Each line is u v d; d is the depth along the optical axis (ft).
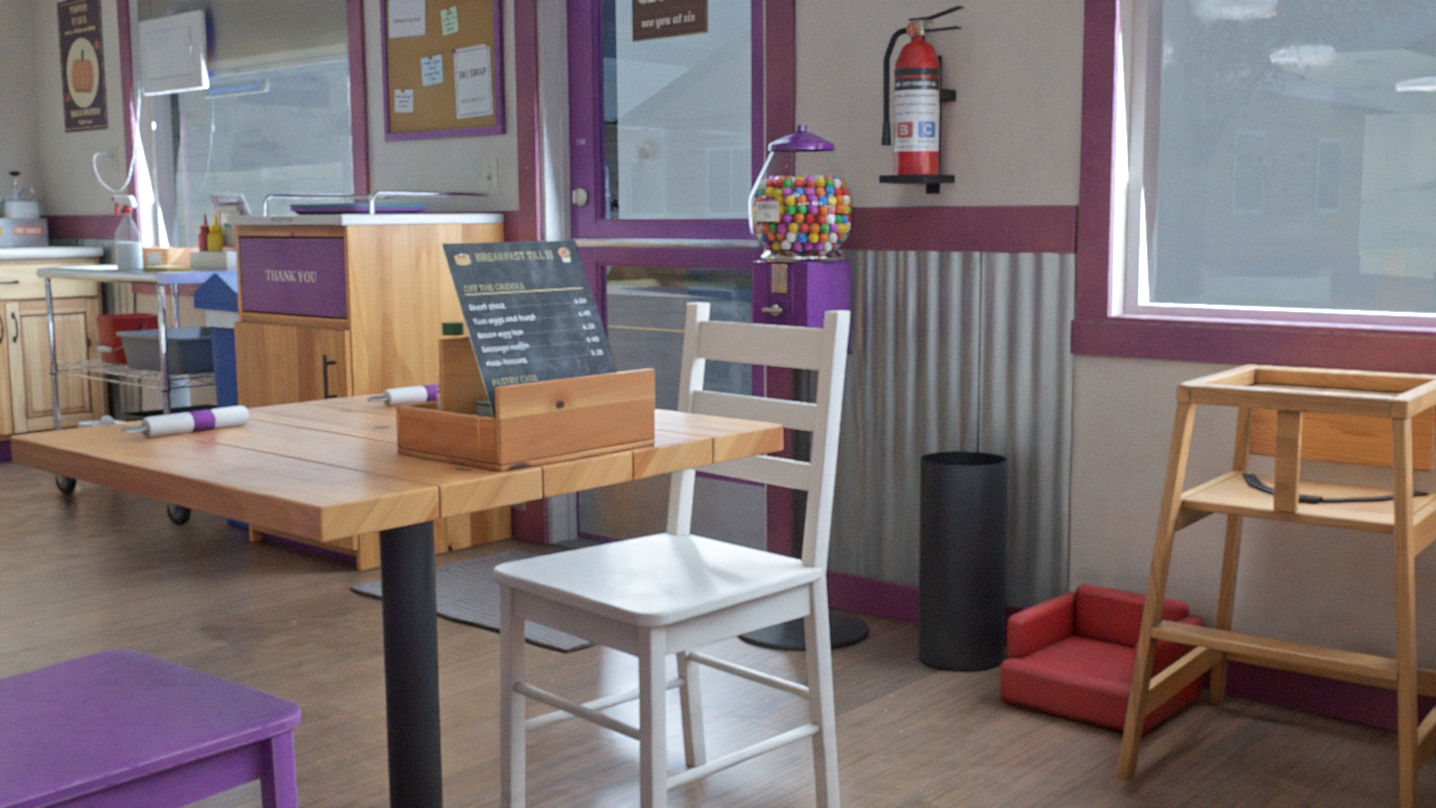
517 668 7.942
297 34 17.260
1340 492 8.774
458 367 5.760
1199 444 10.224
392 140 16.018
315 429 6.631
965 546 10.605
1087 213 10.553
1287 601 9.917
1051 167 10.773
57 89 21.466
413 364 14.190
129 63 19.841
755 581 7.554
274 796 5.620
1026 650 10.033
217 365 15.707
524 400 5.541
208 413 6.593
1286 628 9.941
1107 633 10.364
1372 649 9.570
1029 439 11.124
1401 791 7.736
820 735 8.029
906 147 11.110
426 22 15.447
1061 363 10.854
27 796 4.829
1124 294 10.697
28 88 21.854
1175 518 8.577
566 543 14.978
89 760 5.114
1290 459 8.153
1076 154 10.628
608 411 5.887
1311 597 9.805
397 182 16.148
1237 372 9.087
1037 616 10.126
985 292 11.252
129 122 19.984
